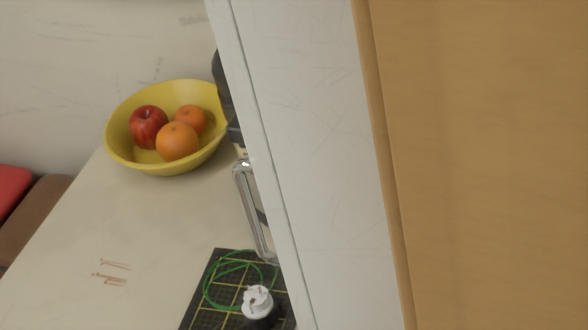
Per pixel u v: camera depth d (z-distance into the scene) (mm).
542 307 439
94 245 1624
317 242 610
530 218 402
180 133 1683
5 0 1895
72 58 1941
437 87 371
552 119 360
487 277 439
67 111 2074
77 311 1525
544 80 349
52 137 2165
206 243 1582
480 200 406
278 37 498
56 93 2044
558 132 363
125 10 1783
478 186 400
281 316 1445
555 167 376
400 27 357
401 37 360
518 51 344
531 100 358
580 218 391
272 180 585
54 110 2090
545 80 349
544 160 376
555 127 362
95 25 1845
